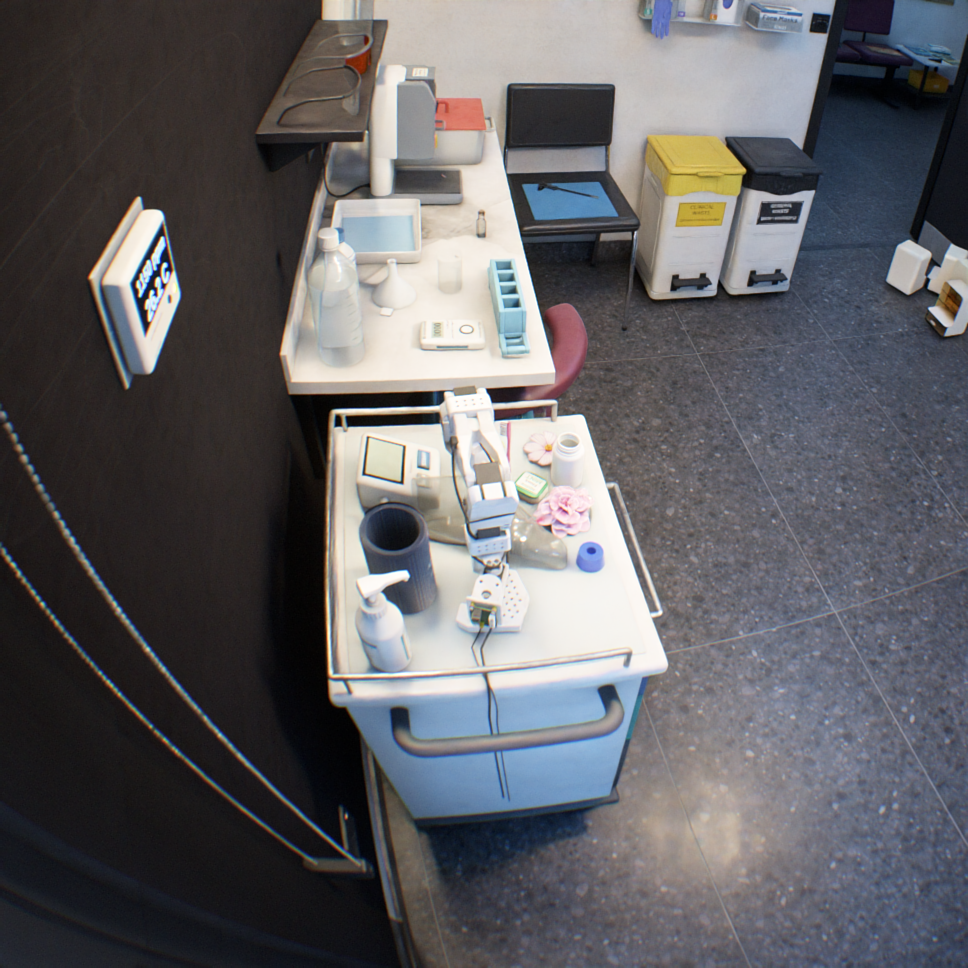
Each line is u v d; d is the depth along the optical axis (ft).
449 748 2.226
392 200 5.334
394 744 2.564
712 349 9.333
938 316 10.338
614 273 10.556
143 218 1.564
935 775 4.426
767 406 8.496
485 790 3.126
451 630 2.595
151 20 1.653
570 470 3.373
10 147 0.929
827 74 10.483
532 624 2.710
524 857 3.537
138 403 1.514
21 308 0.956
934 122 19.686
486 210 5.635
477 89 8.992
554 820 3.862
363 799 3.145
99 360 1.303
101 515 1.167
